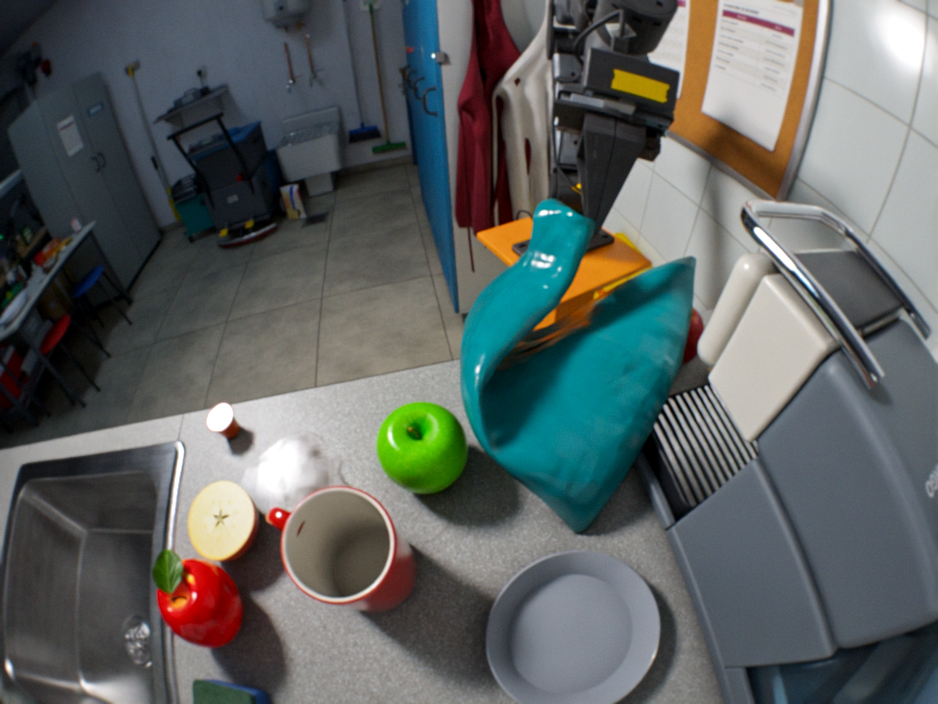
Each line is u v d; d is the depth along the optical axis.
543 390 0.312
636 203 0.984
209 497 0.287
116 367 1.694
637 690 0.201
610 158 0.271
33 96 1.086
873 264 0.148
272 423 0.383
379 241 2.262
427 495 0.330
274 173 2.528
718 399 0.331
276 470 0.346
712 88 0.534
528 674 0.219
